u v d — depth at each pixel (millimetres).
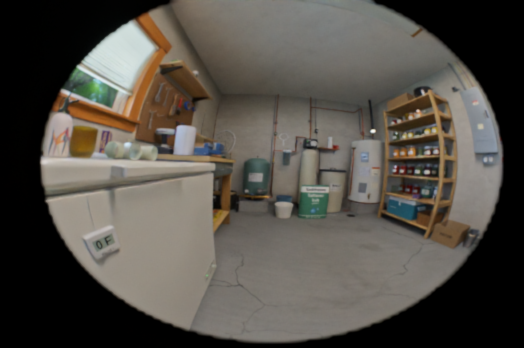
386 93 1966
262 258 938
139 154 342
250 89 2359
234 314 362
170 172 315
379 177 2030
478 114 550
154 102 921
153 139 1006
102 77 408
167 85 1008
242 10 664
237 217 1814
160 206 331
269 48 1282
